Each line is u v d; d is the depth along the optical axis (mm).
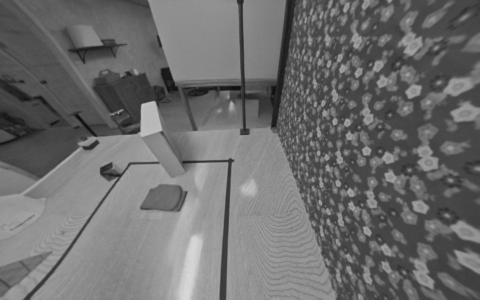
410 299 121
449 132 97
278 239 356
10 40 1351
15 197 344
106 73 1977
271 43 1002
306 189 411
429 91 110
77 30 1324
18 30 1284
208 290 272
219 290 273
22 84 2551
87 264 287
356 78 202
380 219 169
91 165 571
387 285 149
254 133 766
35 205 374
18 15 1099
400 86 137
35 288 247
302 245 343
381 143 168
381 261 162
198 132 779
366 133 192
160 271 295
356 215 214
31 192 442
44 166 1484
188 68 1124
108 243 332
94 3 1631
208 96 3408
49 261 283
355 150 216
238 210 422
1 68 2558
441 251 101
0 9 1193
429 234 111
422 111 118
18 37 1331
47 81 1694
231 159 602
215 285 280
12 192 894
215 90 3821
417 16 109
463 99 87
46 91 1798
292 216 405
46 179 496
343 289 234
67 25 1367
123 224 376
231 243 350
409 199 133
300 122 437
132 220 388
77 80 1579
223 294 268
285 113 590
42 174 1374
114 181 502
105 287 258
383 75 156
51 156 1647
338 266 255
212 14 863
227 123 1819
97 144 694
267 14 869
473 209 84
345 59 221
